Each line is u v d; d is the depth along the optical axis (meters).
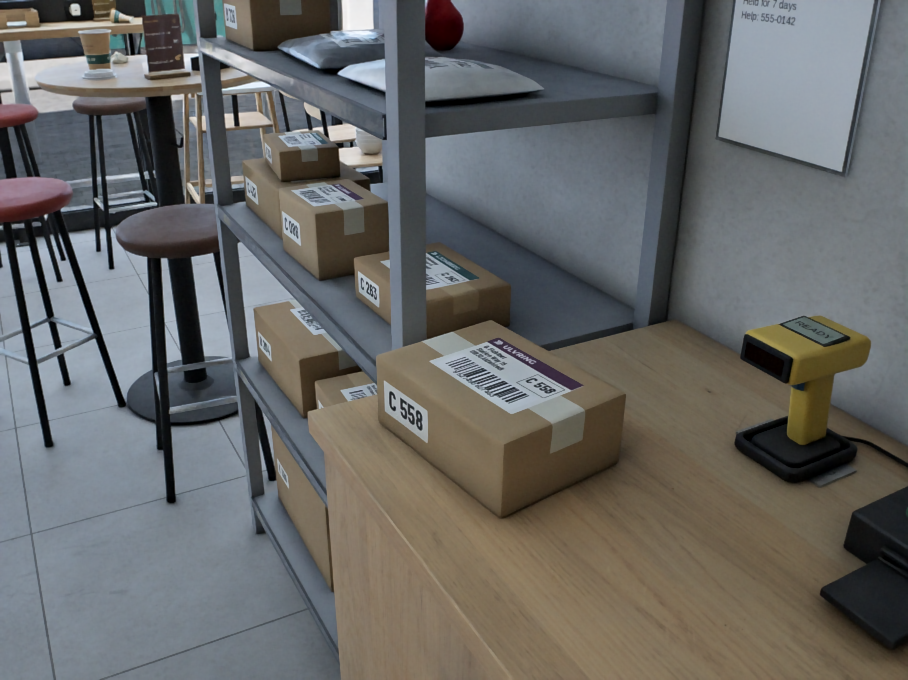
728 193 1.141
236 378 2.050
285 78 1.273
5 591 2.023
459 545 0.808
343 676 1.210
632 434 0.989
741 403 1.056
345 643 1.159
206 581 2.074
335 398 1.636
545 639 0.700
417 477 0.907
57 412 2.785
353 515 0.998
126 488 2.413
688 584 0.761
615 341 1.211
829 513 0.855
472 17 1.621
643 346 1.198
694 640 0.700
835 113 0.960
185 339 2.806
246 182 1.802
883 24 0.891
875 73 0.912
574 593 0.750
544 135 1.492
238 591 2.045
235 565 2.129
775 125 1.040
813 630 0.709
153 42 2.263
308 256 1.474
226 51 1.538
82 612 1.968
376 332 1.276
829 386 0.911
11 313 3.494
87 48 2.378
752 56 1.048
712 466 0.931
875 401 1.000
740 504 0.869
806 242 1.043
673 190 1.204
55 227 3.965
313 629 1.938
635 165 1.296
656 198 1.212
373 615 1.012
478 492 0.863
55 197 2.412
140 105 3.759
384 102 1.070
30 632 1.906
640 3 1.212
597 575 0.771
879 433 0.994
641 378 1.112
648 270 1.260
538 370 0.939
